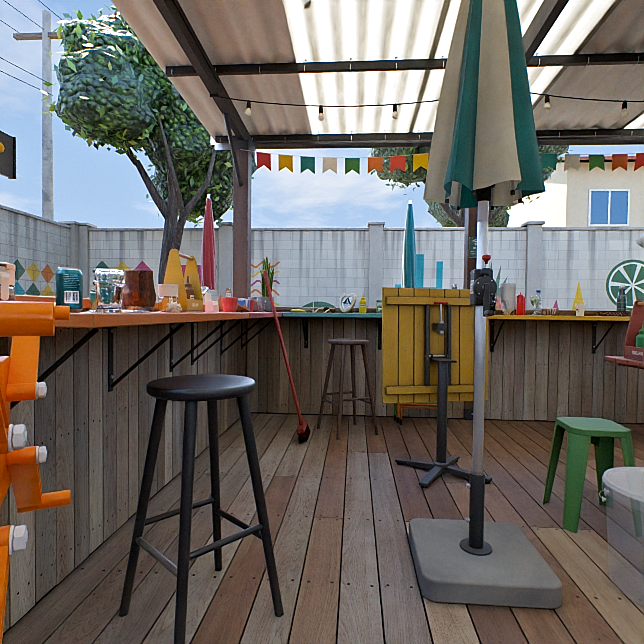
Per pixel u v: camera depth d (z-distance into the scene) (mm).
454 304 2752
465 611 1440
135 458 2082
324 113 4020
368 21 2833
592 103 3785
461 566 1563
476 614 1426
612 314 3660
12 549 354
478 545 1664
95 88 6346
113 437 1888
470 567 1557
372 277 9420
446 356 2720
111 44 6626
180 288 2110
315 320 4124
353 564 1700
